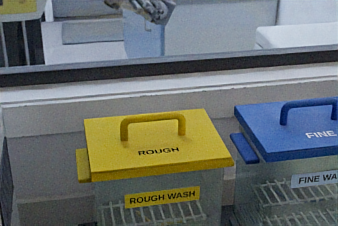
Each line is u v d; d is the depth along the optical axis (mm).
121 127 727
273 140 741
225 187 1045
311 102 772
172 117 735
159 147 722
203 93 955
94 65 973
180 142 734
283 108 769
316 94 1006
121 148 719
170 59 1001
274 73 1012
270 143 734
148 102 941
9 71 947
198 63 1005
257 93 978
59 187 995
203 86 963
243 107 829
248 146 784
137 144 729
